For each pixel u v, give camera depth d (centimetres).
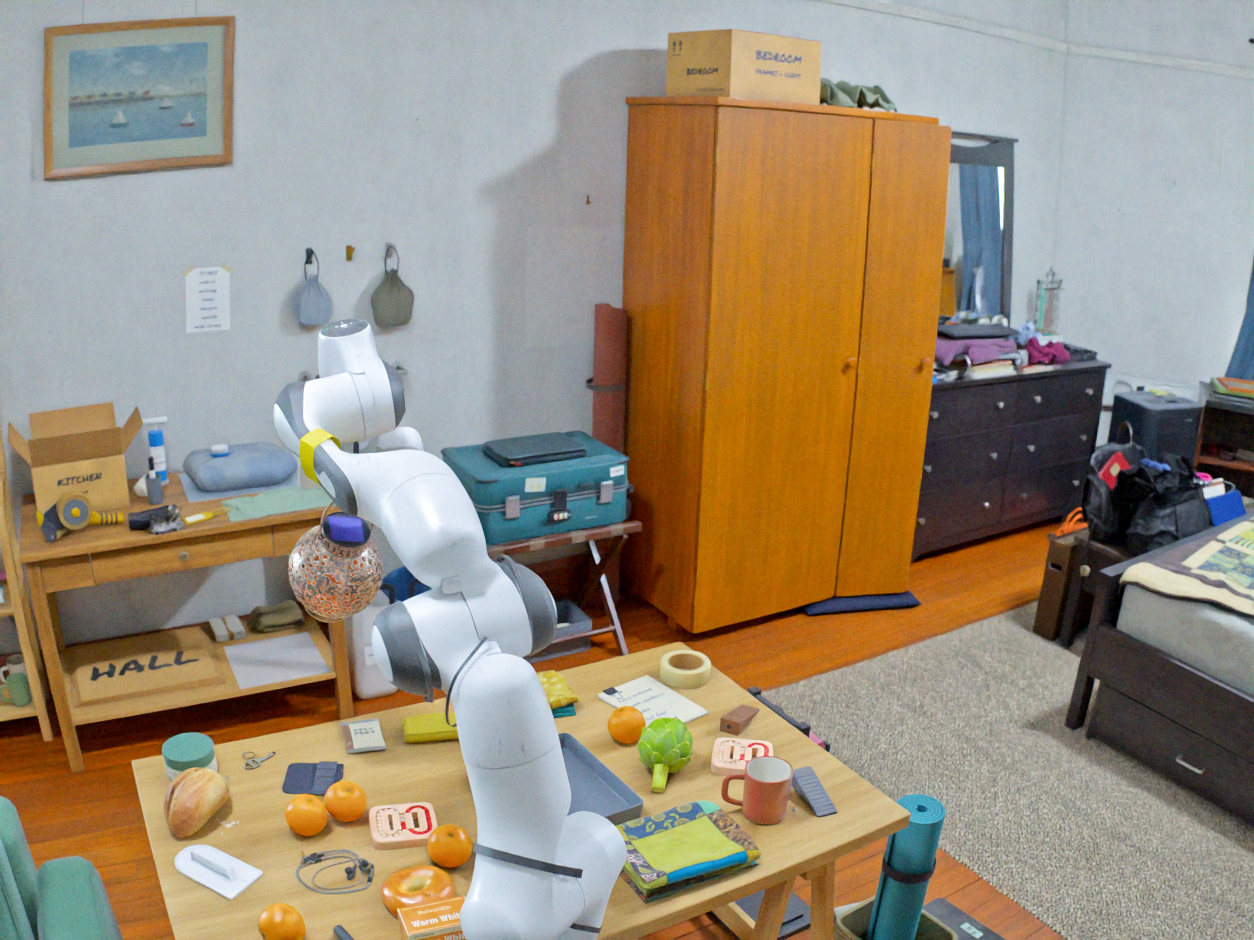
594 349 384.4
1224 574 302.7
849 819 171.1
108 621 331.7
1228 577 299.5
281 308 334.8
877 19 421.8
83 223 292.2
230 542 292.6
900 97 440.2
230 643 335.0
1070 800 290.3
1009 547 485.9
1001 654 381.8
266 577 358.6
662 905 150.0
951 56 448.7
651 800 176.2
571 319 391.4
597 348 382.5
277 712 329.1
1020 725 332.8
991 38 458.5
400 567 364.0
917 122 368.4
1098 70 482.9
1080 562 375.8
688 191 348.1
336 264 340.1
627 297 392.7
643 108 364.7
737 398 363.6
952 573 455.7
